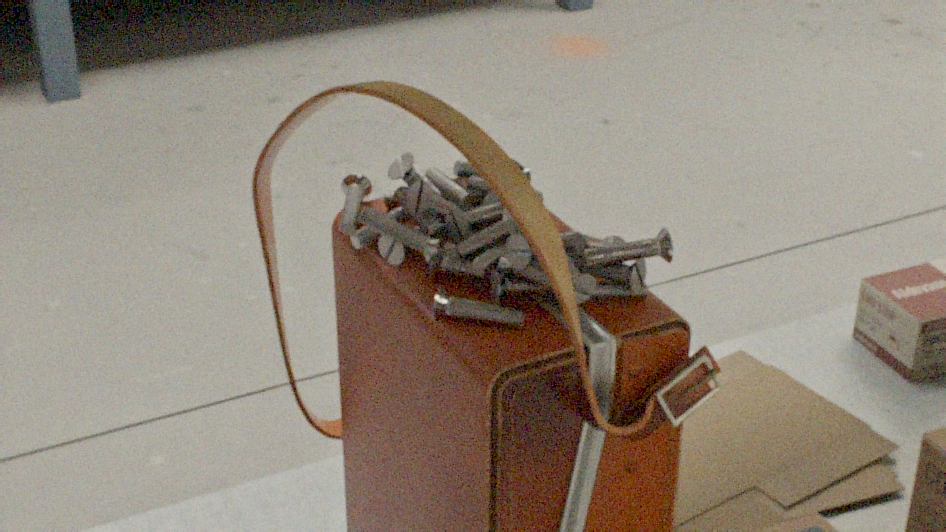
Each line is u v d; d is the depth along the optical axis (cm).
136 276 169.2
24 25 242.9
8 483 135.3
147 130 205.5
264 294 165.7
